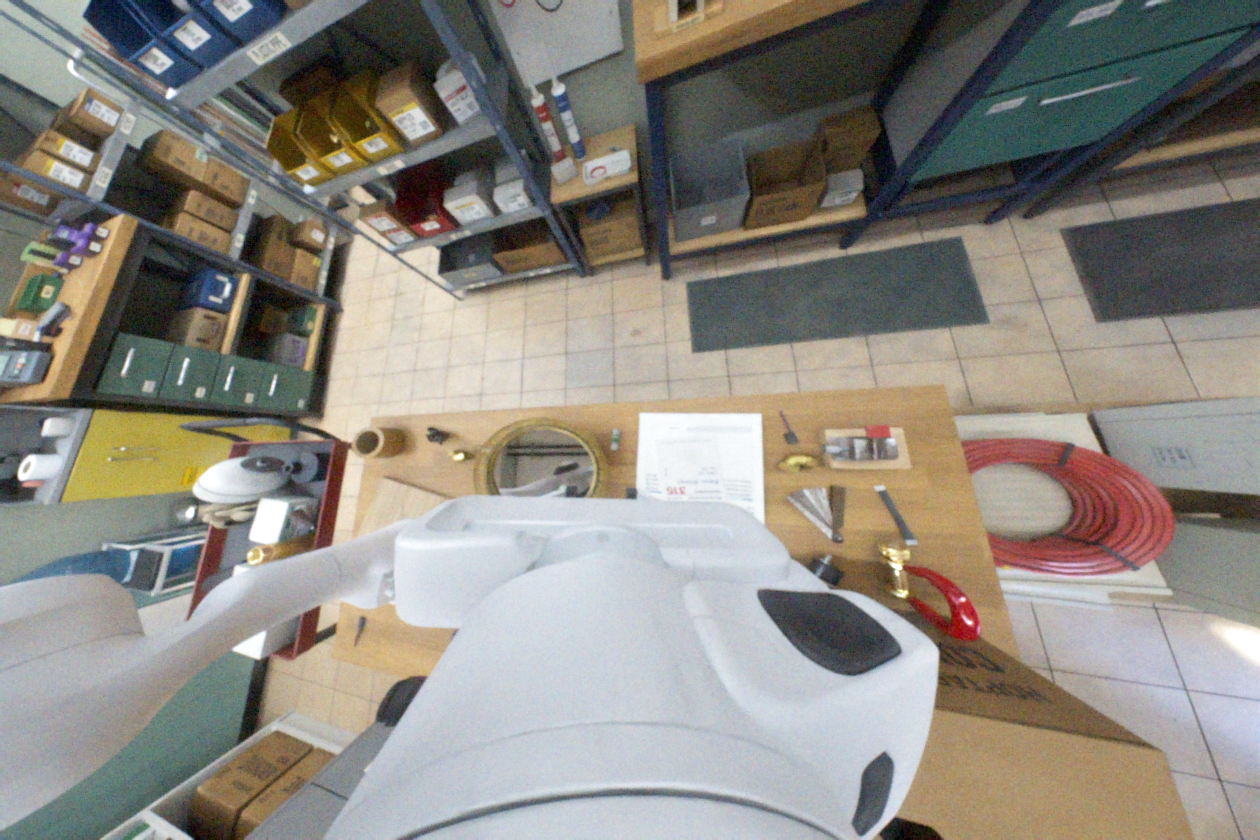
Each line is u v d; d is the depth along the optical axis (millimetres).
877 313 1125
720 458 423
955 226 1112
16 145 1293
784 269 1260
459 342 1719
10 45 1295
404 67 772
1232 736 720
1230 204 908
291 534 627
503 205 1115
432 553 99
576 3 746
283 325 1976
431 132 850
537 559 111
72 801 1078
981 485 699
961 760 204
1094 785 186
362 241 2209
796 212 1047
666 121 1037
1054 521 652
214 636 280
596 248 1368
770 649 54
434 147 875
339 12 603
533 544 109
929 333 1067
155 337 1608
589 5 749
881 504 366
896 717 52
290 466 622
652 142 771
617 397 1364
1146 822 178
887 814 59
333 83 860
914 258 1126
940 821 201
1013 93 674
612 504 163
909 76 864
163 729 1272
